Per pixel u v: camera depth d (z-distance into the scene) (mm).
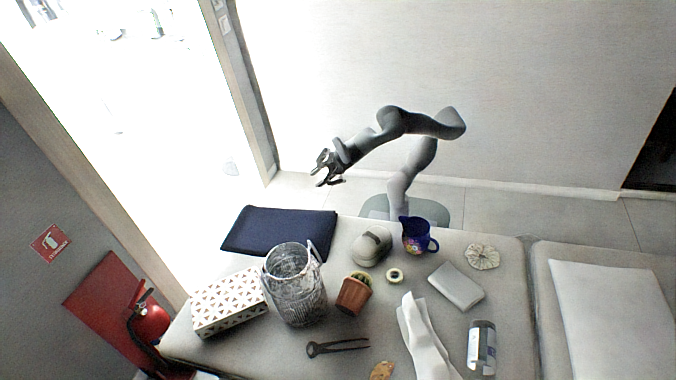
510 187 2332
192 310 1177
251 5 1997
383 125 1081
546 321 1095
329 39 2006
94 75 2959
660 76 1695
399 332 1110
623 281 1070
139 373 1685
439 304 1163
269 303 1237
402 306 1110
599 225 2082
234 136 2339
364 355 1072
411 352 996
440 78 1984
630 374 891
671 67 1659
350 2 1845
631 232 2023
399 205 1678
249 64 2254
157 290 1754
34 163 1181
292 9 1950
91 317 1401
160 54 2619
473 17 1740
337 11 1893
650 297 1023
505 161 2225
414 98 2106
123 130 3329
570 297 1065
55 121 1217
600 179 2134
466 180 2390
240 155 2444
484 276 1218
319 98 2282
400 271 1248
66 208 1295
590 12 1602
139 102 3026
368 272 1283
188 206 2620
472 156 2264
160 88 2857
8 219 1126
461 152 2266
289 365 1079
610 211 2147
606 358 918
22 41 2767
